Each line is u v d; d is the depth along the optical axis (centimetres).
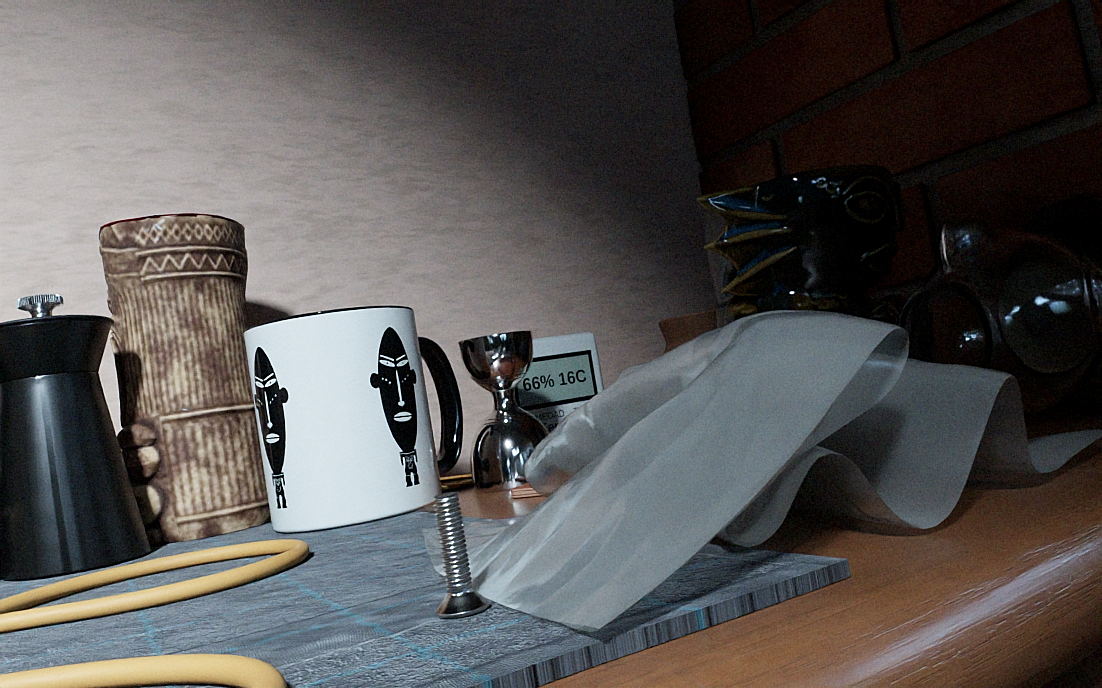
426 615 18.3
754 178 69.0
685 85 75.7
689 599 16.1
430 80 64.0
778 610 15.8
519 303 65.4
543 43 69.2
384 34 62.7
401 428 38.8
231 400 43.9
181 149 55.0
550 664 13.9
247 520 43.5
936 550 18.1
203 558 32.2
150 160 54.0
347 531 35.7
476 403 62.7
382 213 61.0
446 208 63.4
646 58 74.0
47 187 50.9
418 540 29.7
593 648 14.3
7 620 23.0
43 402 36.4
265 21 58.6
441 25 65.0
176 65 55.4
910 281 57.6
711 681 13.5
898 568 17.2
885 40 56.7
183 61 55.6
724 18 70.1
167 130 54.7
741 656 14.1
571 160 69.1
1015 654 15.8
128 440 42.2
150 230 42.7
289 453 37.7
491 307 64.2
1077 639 17.0
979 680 15.3
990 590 16.4
